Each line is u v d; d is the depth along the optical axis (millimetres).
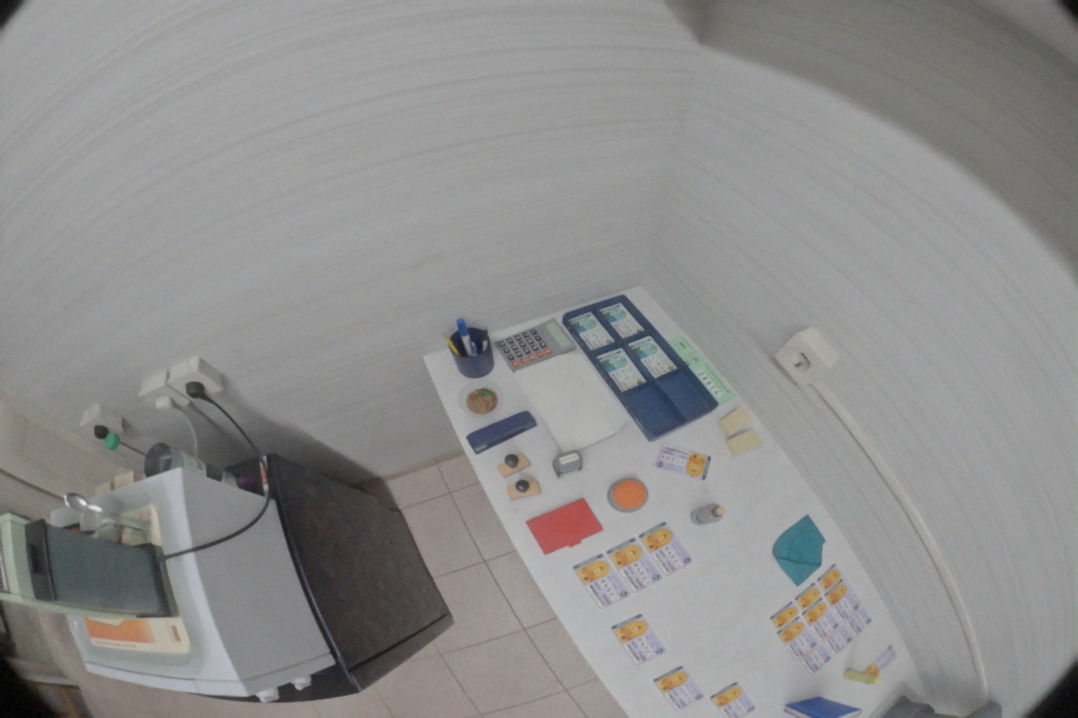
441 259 645
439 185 520
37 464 558
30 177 140
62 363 345
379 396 914
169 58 182
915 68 195
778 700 357
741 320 700
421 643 720
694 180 643
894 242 351
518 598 1148
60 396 374
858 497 524
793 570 531
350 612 555
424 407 1058
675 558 582
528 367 801
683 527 619
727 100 474
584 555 594
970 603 239
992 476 259
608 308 931
